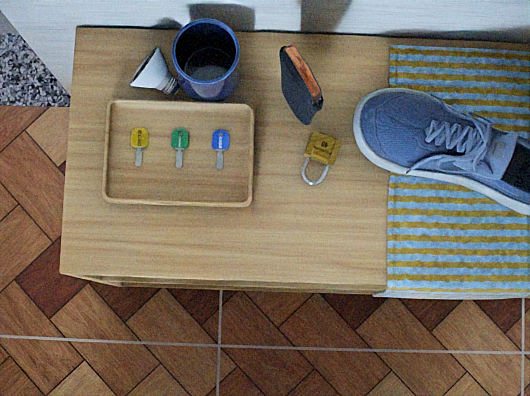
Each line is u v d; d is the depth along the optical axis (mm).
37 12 1149
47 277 1641
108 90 1181
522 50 1193
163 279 1363
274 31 1205
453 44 1194
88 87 1182
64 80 1492
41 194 1664
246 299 1637
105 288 1638
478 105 1177
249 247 1151
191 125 1170
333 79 1185
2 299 1634
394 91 1145
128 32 1193
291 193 1162
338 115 1178
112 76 1184
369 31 1190
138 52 1189
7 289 1637
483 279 1142
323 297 1639
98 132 1173
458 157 1079
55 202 1662
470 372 1619
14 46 1707
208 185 1158
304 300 1638
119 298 1636
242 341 1626
